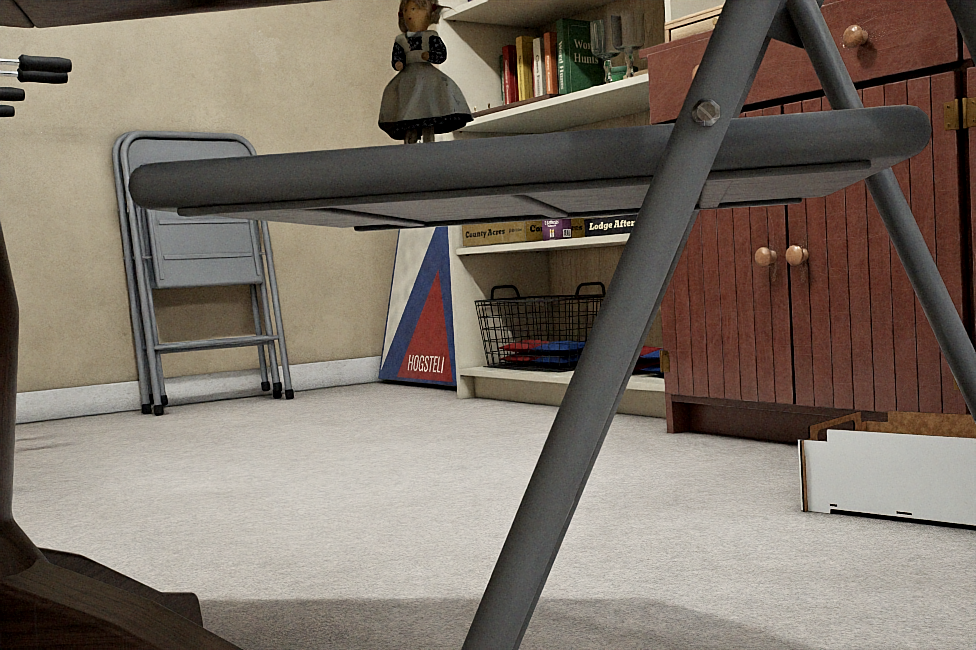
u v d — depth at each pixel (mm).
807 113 511
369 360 3910
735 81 462
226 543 1604
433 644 1118
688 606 1195
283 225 3738
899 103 1863
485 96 3309
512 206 717
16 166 3261
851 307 1968
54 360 3322
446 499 1826
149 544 1627
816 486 1594
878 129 498
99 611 754
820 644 1060
